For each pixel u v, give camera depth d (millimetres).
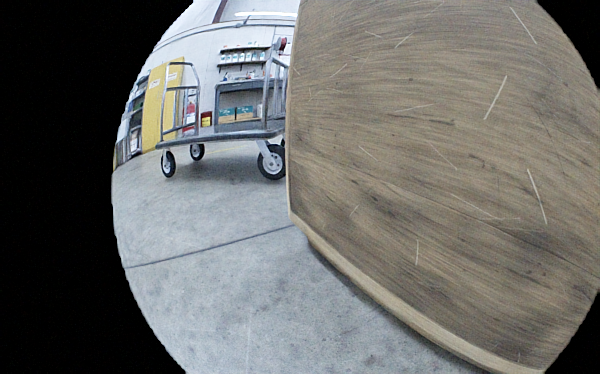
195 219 725
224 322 350
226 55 3042
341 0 309
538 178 166
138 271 314
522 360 164
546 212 162
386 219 341
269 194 1032
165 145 958
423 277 305
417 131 269
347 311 461
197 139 986
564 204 143
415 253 309
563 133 132
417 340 384
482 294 232
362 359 338
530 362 148
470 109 210
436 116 244
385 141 313
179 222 675
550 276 156
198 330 290
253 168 1406
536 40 116
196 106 1411
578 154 120
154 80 1721
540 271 168
